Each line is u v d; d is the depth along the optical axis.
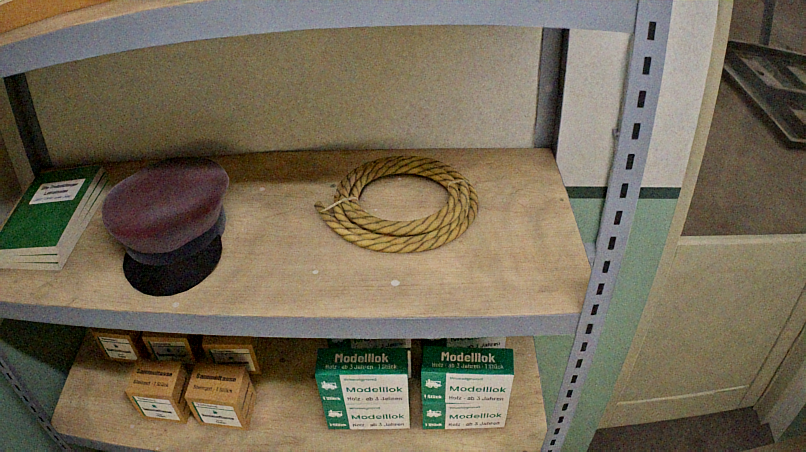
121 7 0.519
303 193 0.976
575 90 1.000
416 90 1.011
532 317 0.753
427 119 1.047
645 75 0.533
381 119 1.049
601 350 1.450
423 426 1.085
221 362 1.174
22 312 0.788
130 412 1.110
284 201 0.960
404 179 0.998
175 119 1.046
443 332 0.773
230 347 1.144
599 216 1.176
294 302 0.781
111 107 1.024
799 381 1.787
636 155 0.592
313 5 0.502
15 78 0.959
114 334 1.156
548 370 1.499
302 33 0.944
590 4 0.493
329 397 1.027
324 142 1.080
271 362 1.229
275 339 1.281
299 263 0.841
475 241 0.868
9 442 0.998
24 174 1.121
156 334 1.158
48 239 0.825
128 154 1.094
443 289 0.793
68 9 0.550
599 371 1.507
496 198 0.949
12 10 0.535
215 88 1.007
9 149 1.076
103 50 0.521
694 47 0.927
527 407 1.121
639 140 0.580
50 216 0.875
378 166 0.988
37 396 1.158
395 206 0.940
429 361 1.002
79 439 1.051
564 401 0.874
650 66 0.526
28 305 0.776
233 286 0.806
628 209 0.637
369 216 0.878
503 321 0.758
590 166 1.101
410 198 0.955
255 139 1.076
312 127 1.060
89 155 1.094
